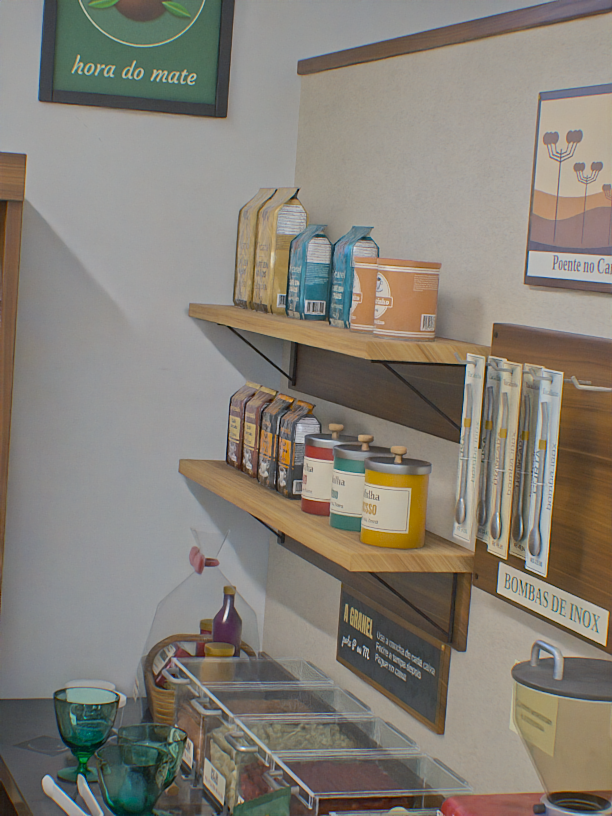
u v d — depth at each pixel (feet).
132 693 12.380
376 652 10.419
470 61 9.552
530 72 8.848
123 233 12.008
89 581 12.199
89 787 10.250
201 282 12.211
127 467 12.193
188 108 11.984
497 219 9.155
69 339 11.974
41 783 10.259
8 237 10.547
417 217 10.182
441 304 9.807
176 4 11.919
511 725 8.764
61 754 10.851
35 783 10.251
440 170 9.889
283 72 12.226
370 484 9.207
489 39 9.329
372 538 9.201
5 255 10.553
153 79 11.927
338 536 9.433
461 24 9.584
